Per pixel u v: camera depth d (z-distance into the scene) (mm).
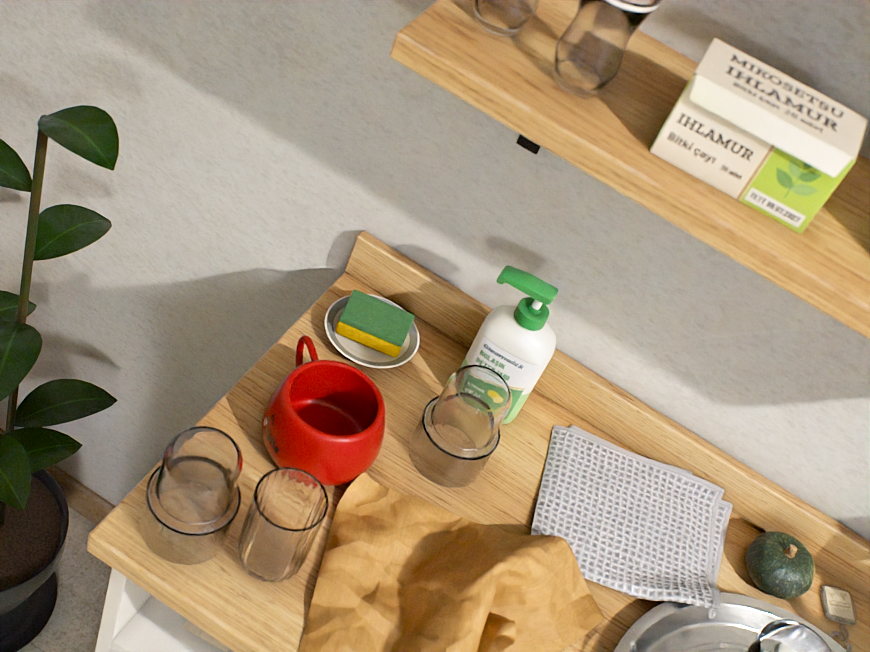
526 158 1133
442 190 1205
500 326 1147
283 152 1280
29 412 1503
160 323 1568
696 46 985
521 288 1117
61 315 1669
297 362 1162
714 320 1138
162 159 1379
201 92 1286
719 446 1228
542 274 1207
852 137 824
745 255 844
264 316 1457
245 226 1378
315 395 1165
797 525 1217
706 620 1136
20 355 1291
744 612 1147
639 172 848
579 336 1232
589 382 1239
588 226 1144
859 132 833
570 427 1259
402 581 1063
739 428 1202
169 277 1502
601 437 1267
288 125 1254
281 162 1290
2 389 1268
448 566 1053
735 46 969
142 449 1775
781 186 840
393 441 1173
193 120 1317
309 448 1060
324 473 1076
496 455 1203
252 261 1408
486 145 1146
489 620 1005
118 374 1688
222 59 1244
